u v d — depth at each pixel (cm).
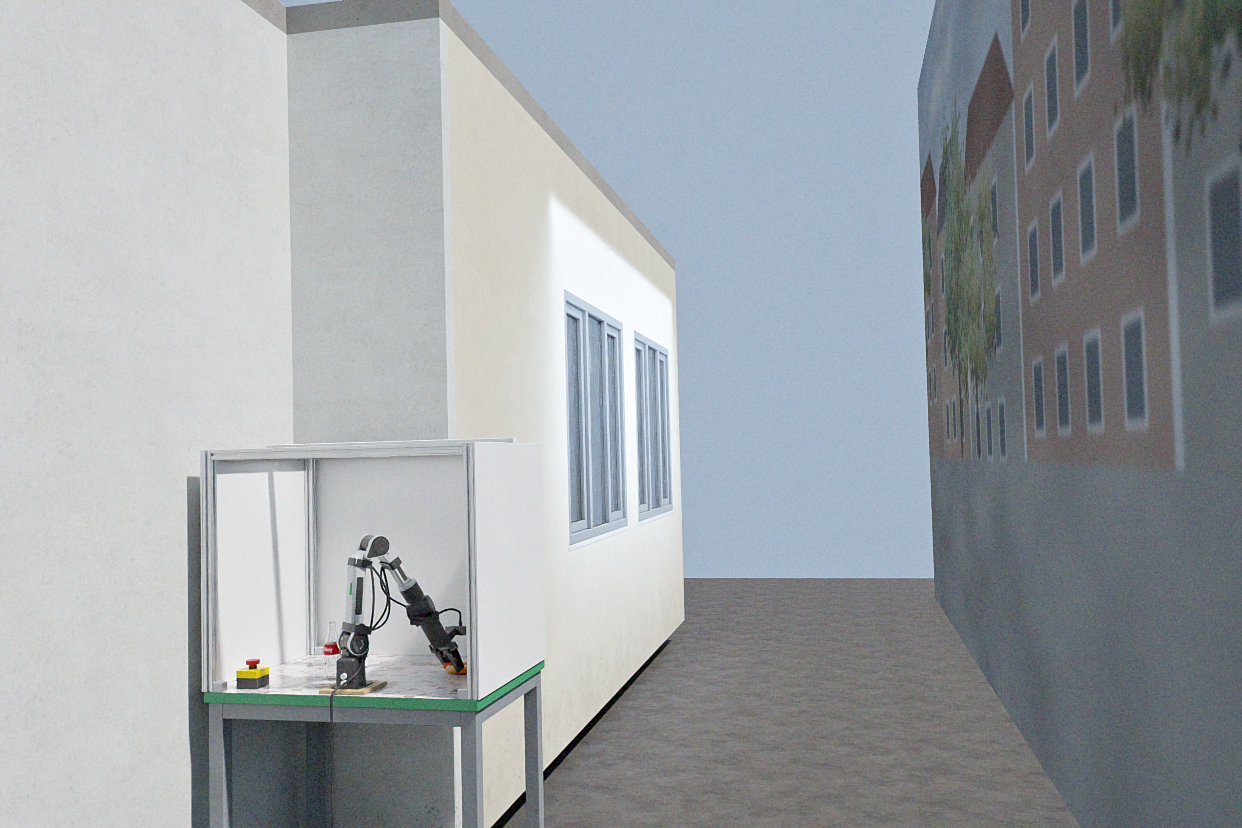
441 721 294.0
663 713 631.6
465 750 292.0
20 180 255.8
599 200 611.5
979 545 717.8
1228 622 254.6
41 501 258.8
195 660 317.0
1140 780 337.6
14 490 250.6
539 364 478.3
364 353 372.1
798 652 814.0
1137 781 341.2
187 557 314.6
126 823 285.5
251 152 356.3
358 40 376.1
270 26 371.5
